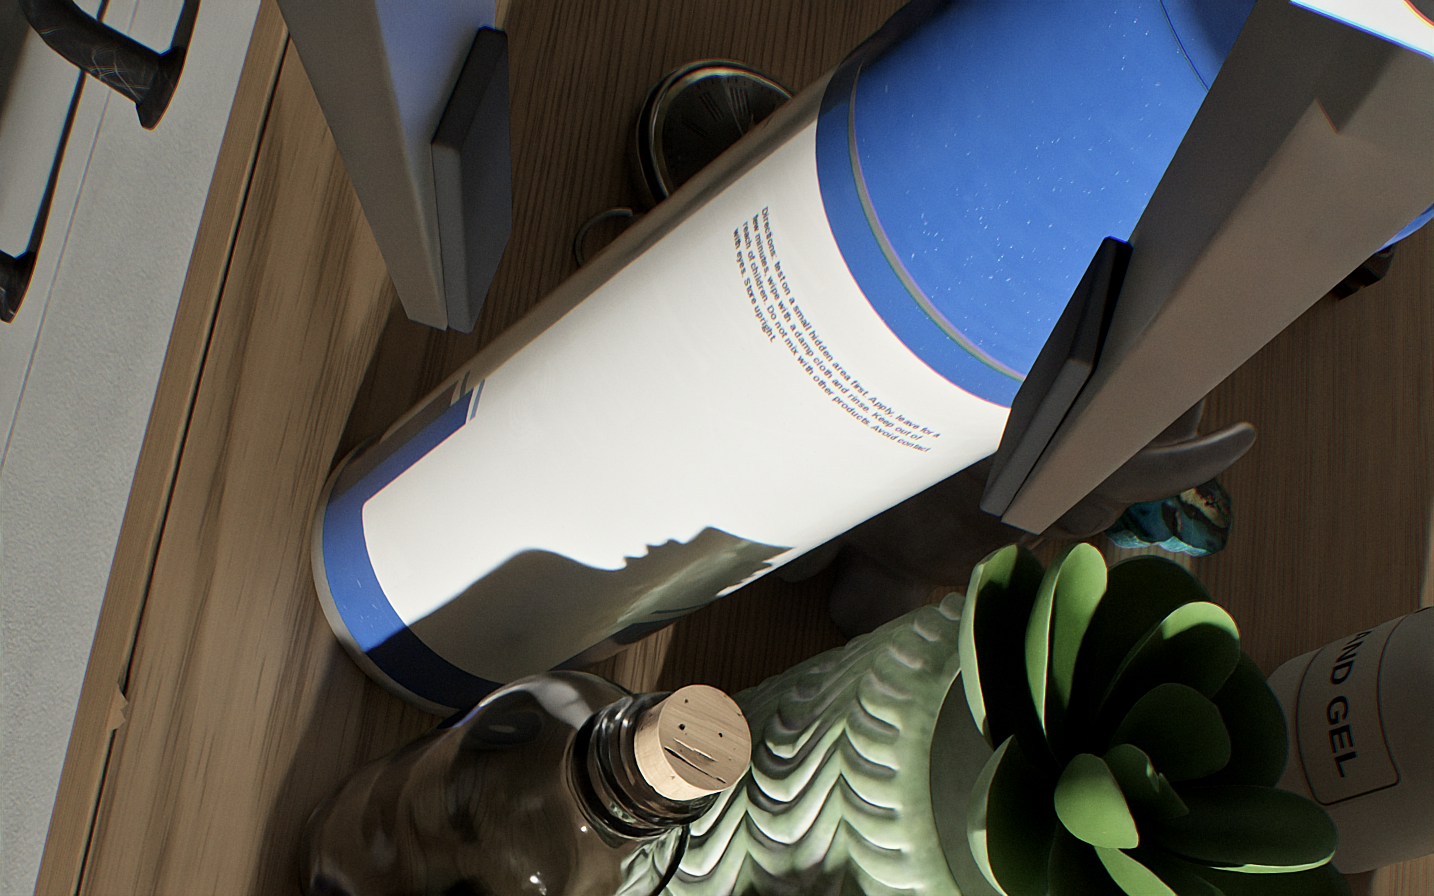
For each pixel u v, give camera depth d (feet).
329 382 1.394
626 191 1.533
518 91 1.505
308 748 1.342
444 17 0.457
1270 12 0.387
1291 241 0.363
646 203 1.511
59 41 1.699
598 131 1.531
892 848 1.202
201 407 1.348
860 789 1.210
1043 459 0.533
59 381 1.756
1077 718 1.224
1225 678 1.202
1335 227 0.352
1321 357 1.859
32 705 1.501
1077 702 1.220
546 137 1.509
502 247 0.591
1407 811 1.614
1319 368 1.855
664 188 1.504
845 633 1.521
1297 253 0.367
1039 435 0.527
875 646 1.271
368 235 1.427
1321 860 1.164
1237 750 1.230
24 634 1.589
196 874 1.293
